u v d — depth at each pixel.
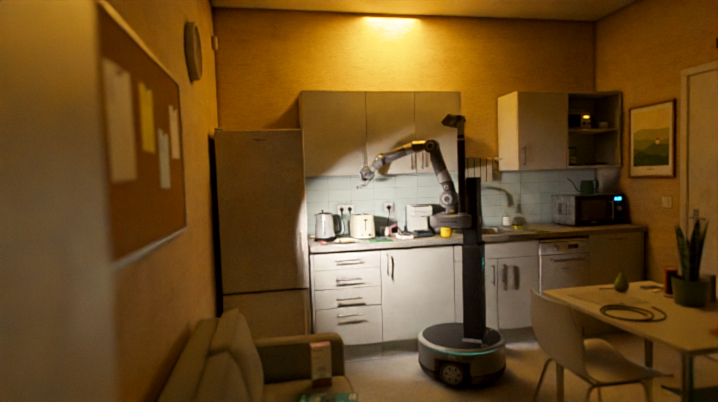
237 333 1.806
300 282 3.200
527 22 4.146
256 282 3.142
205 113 2.958
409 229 3.716
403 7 3.767
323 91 3.493
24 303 0.417
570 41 4.237
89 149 0.592
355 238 3.531
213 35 3.635
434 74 4.001
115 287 1.139
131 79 1.304
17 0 0.428
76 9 0.570
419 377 3.129
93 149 0.607
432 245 3.457
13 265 0.401
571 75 4.256
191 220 2.267
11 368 0.391
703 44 3.232
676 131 3.475
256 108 3.726
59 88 0.511
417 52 3.962
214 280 3.047
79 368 0.531
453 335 3.183
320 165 3.516
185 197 2.024
